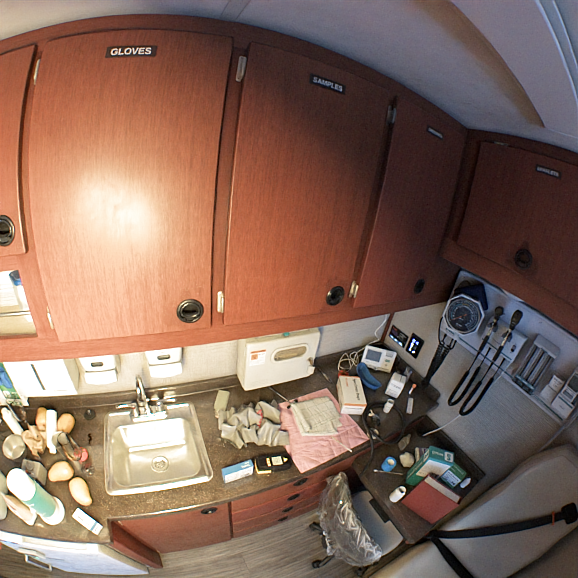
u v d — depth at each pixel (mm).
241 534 1058
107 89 319
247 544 1135
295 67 436
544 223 547
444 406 1194
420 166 694
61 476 562
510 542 508
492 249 729
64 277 429
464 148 772
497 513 641
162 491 690
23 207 343
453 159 743
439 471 860
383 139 624
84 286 458
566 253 490
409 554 784
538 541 388
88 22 230
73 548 424
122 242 461
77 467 651
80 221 404
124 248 468
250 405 1077
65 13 174
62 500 510
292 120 493
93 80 297
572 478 406
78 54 253
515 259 653
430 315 1282
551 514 411
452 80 431
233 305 639
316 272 703
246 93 430
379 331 1562
